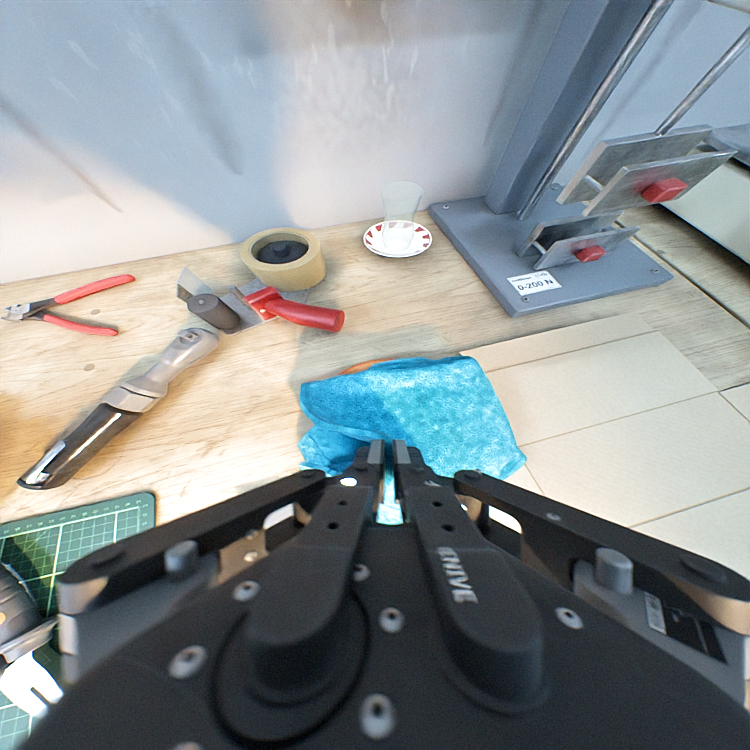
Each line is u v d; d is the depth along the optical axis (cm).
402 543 5.3
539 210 39.7
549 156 31.8
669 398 28.0
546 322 32.9
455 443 21.2
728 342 31.3
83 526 23.3
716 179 34.8
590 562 5.3
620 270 34.1
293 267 30.7
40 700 17.5
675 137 22.6
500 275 33.9
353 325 33.0
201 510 6.5
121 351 31.7
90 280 37.0
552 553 5.9
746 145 31.8
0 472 25.7
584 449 25.9
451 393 22.7
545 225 30.2
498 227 38.1
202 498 24.5
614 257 35.1
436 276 36.6
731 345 31.1
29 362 31.2
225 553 6.0
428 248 39.1
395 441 12.8
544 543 6.0
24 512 24.2
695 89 19.4
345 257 38.4
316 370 30.3
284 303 29.5
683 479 24.6
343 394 22.5
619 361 29.9
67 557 22.3
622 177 21.7
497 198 37.7
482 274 35.1
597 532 5.5
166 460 26.1
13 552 22.5
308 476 8.4
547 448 26.0
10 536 23.0
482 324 32.9
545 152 31.1
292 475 8.6
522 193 36.4
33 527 23.3
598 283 33.1
